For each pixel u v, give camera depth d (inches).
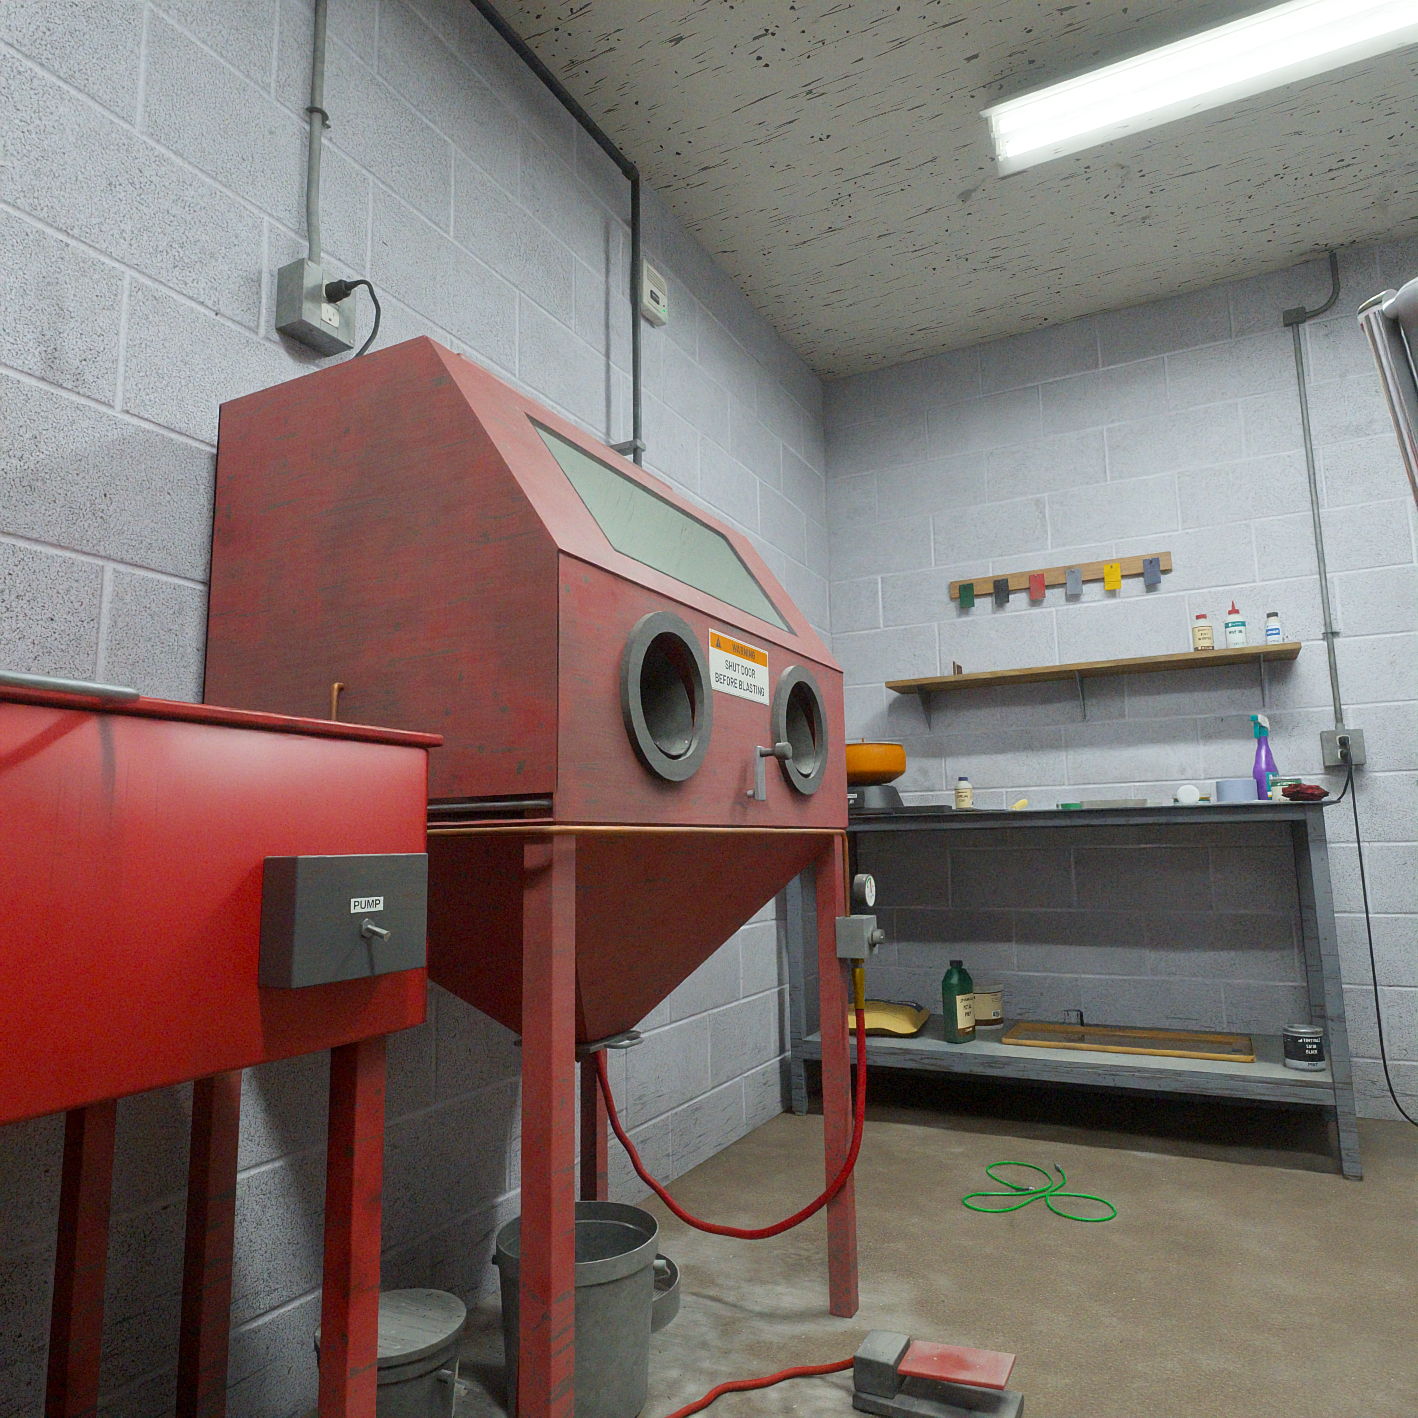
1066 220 111.56
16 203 46.25
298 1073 56.20
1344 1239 75.58
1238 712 118.33
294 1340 54.54
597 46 86.05
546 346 84.41
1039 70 89.70
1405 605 111.72
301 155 61.93
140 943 26.26
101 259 49.74
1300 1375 56.73
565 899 40.16
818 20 83.78
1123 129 92.16
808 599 136.50
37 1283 43.32
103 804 25.69
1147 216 111.12
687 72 89.14
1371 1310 64.28
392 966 32.07
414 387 46.07
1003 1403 53.00
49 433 46.72
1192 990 117.00
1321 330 118.99
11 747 23.83
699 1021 98.82
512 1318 53.35
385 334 67.26
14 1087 23.28
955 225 112.07
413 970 34.97
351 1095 33.92
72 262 48.37
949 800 133.11
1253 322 122.61
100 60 50.53
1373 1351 59.20
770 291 124.74
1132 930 120.76
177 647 51.69
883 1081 128.21
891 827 111.62
